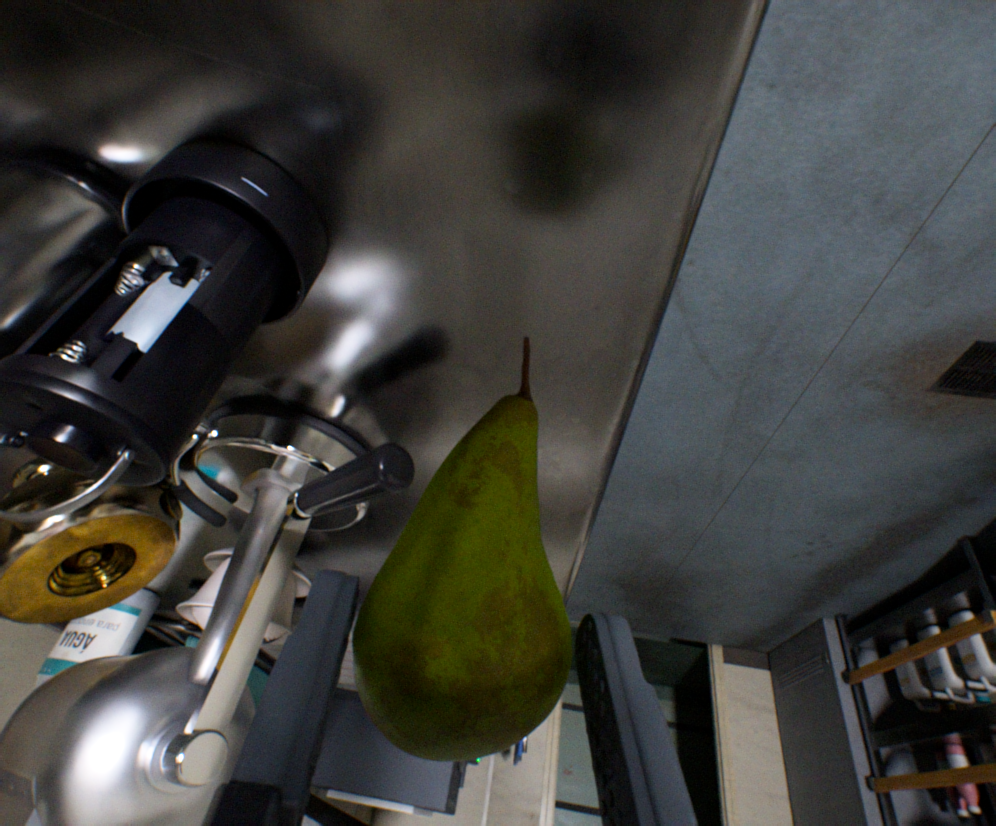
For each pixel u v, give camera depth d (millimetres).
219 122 182
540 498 347
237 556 301
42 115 190
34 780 227
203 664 258
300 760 94
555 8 142
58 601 354
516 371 256
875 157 990
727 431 1665
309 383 290
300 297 205
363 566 500
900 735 2100
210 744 227
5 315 171
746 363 1434
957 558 2030
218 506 443
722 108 156
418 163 182
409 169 184
